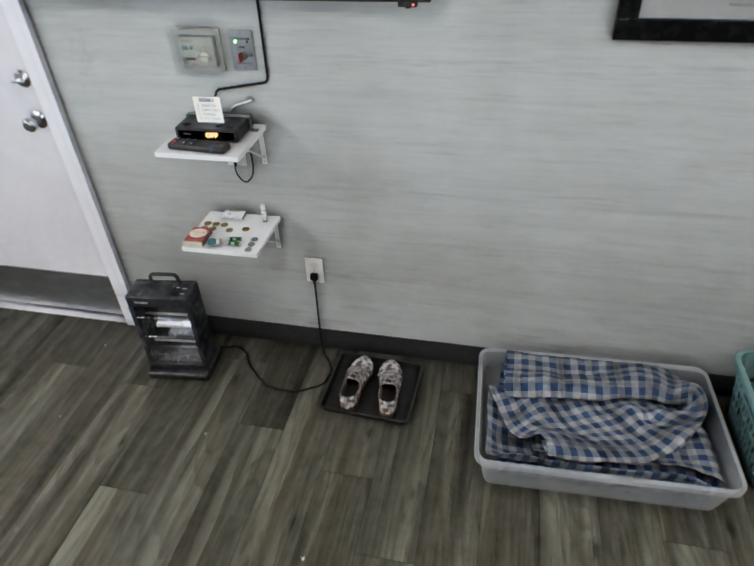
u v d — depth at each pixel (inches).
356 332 94.45
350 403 85.28
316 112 72.61
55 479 79.68
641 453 72.21
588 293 80.78
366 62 67.58
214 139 70.13
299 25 66.56
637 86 63.21
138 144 80.88
